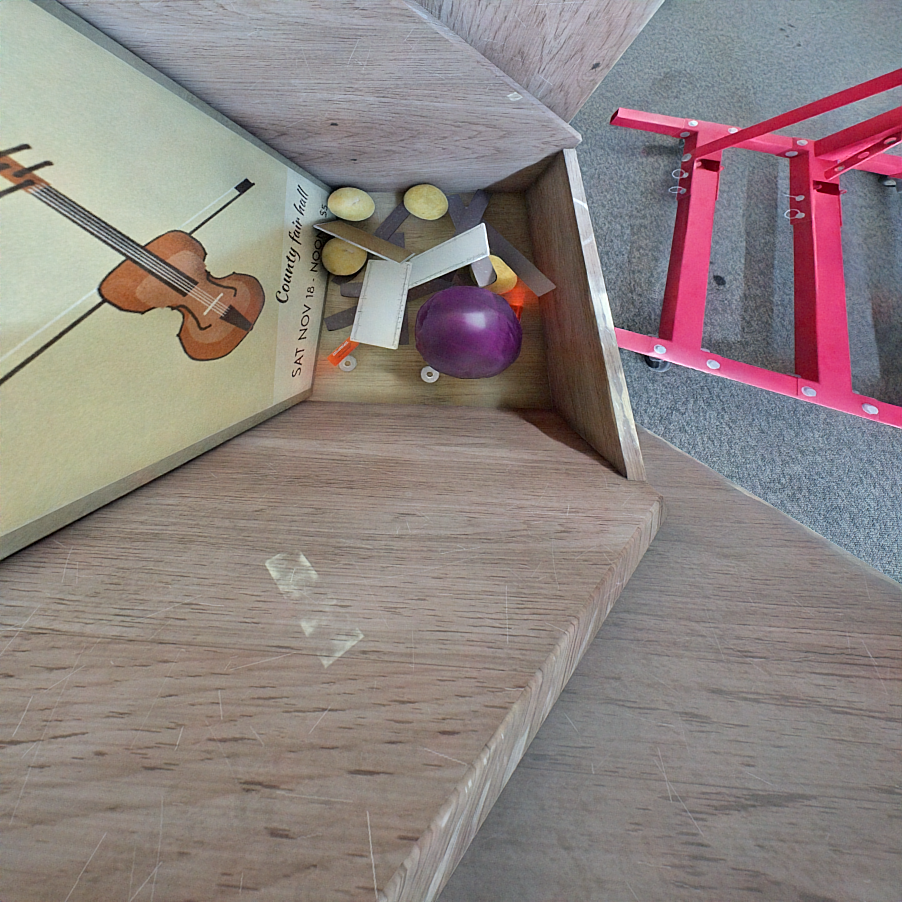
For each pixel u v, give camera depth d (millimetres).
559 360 414
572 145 401
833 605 186
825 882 97
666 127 907
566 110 367
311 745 106
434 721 113
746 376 634
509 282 452
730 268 844
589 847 102
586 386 341
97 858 84
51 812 92
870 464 664
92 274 216
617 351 309
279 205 414
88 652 132
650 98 1097
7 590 159
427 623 147
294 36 241
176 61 269
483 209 541
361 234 528
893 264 830
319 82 292
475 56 260
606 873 98
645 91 1111
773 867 99
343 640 139
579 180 389
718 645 163
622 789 114
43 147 196
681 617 177
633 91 1113
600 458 304
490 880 96
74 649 133
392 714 114
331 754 104
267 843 87
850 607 185
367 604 155
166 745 106
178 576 169
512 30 260
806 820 108
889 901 94
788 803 112
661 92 1106
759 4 1272
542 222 484
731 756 123
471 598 159
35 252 189
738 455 680
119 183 235
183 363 274
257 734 109
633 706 138
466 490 249
